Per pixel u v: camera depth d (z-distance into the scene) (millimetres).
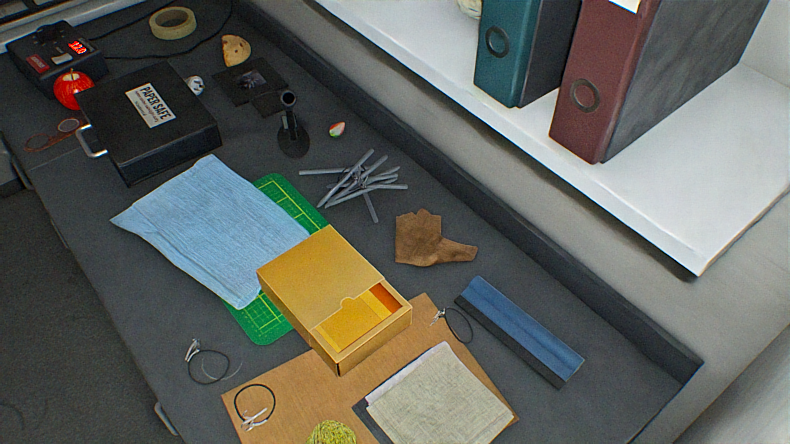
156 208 1053
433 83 572
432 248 988
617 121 443
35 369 1766
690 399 872
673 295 797
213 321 912
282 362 869
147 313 921
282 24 1330
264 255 983
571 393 840
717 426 357
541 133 502
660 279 802
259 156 1145
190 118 1116
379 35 604
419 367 831
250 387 840
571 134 470
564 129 473
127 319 914
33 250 2052
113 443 1627
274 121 1210
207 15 1465
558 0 455
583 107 444
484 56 505
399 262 981
